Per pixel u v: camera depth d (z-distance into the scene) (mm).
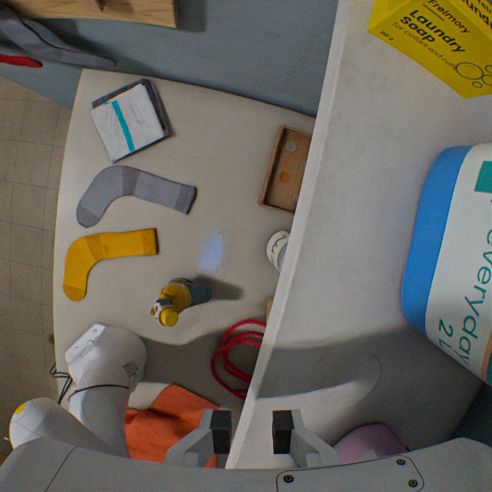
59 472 73
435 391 214
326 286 167
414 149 157
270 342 173
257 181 615
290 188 626
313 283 165
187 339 671
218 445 121
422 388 208
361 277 169
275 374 175
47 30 318
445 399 222
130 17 270
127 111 525
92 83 508
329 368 182
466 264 121
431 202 151
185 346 674
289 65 381
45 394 1592
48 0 212
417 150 157
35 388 1570
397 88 147
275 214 638
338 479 79
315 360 178
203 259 634
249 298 673
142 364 636
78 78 588
